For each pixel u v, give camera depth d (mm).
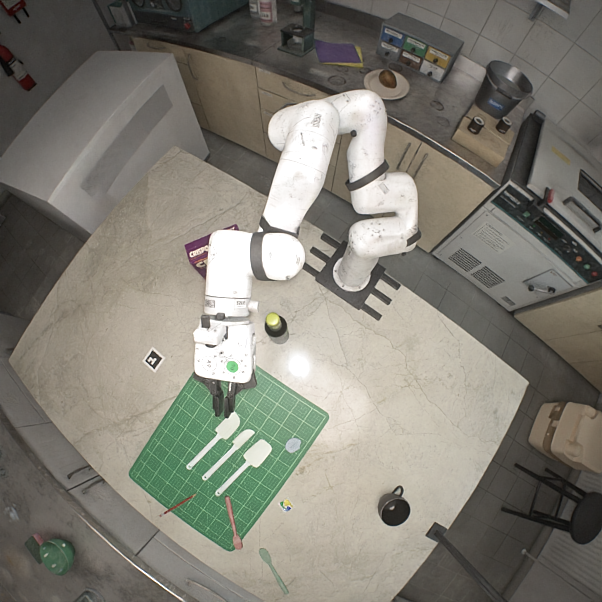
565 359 1560
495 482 1493
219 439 840
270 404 868
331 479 818
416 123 1019
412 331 926
